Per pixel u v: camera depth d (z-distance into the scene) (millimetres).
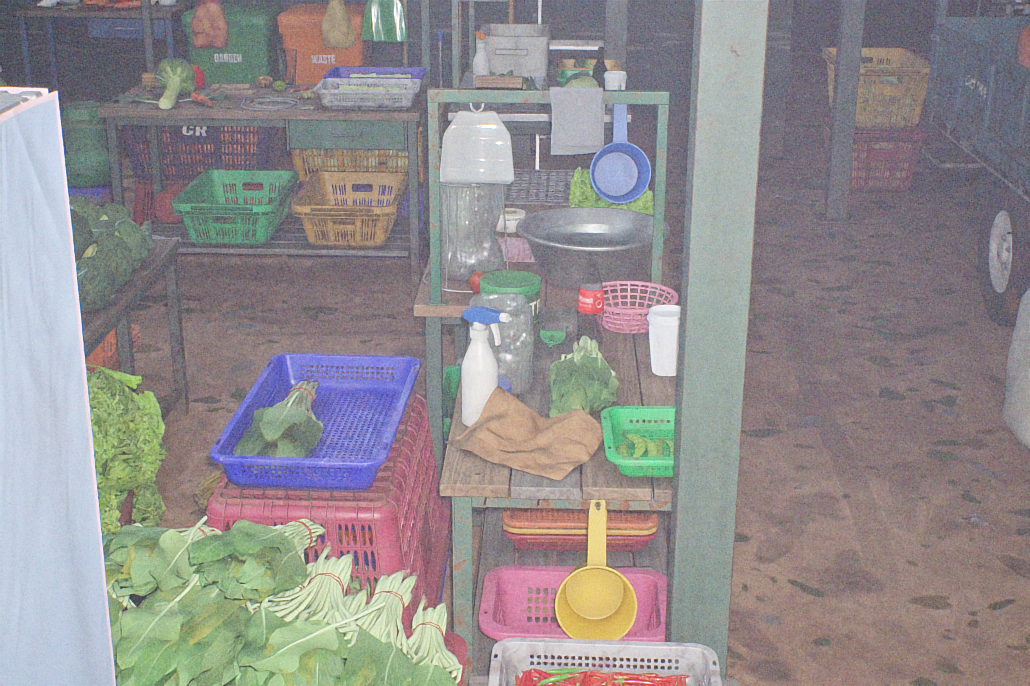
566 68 6065
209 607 1876
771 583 3651
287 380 3104
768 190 7615
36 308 1012
